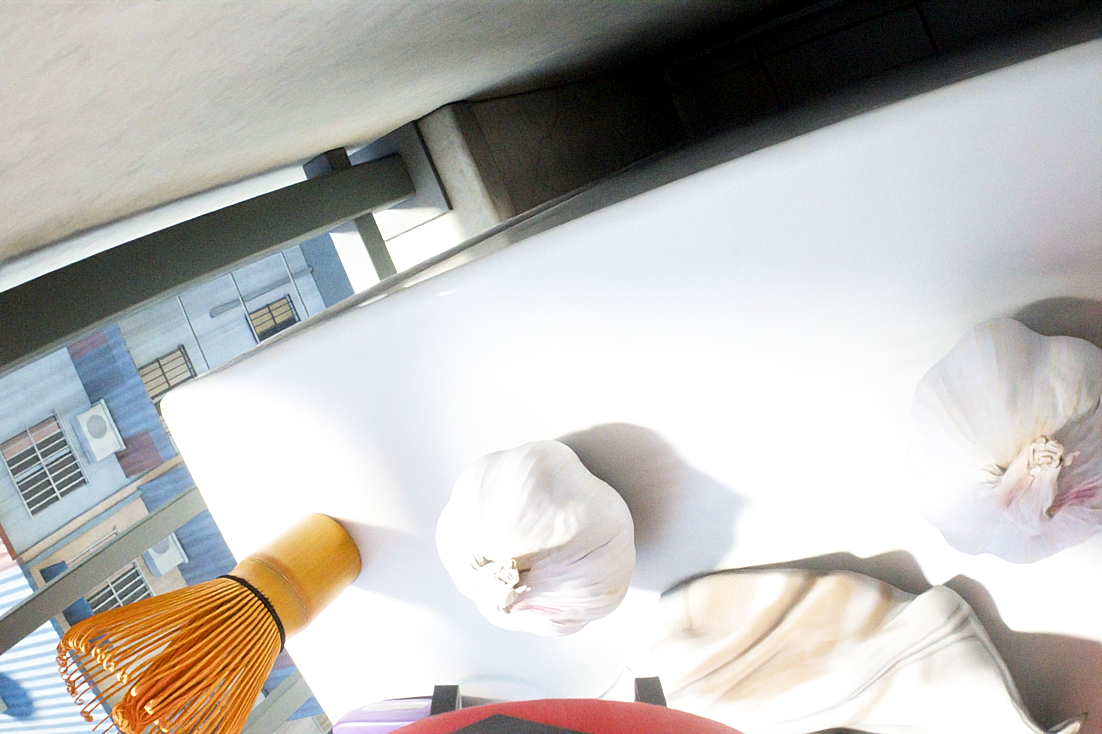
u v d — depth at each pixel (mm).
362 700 319
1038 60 155
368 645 303
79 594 324
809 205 185
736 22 756
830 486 206
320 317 371
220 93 270
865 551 208
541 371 229
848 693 190
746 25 819
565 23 435
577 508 206
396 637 294
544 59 537
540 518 204
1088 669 191
